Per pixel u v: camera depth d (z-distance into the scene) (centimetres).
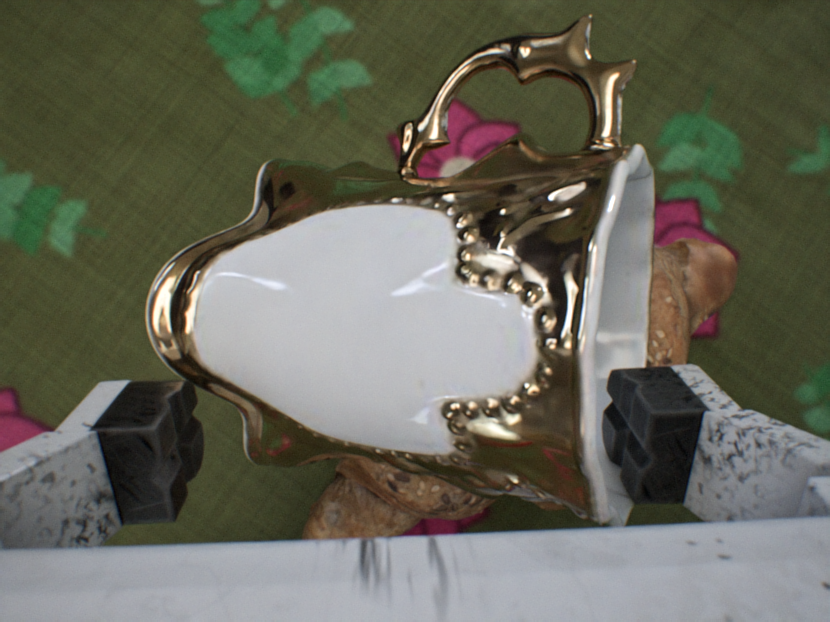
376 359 8.4
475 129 21.2
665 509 20.0
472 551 5.1
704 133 21.5
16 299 20.0
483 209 8.4
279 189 11.1
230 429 19.8
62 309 20.0
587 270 7.0
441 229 8.4
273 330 9.2
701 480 8.9
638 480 9.2
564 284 7.1
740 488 8.4
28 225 20.2
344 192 10.2
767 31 22.0
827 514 6.6
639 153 8.5
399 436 8.8
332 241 9.2
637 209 10.6
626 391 9.7
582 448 7.0
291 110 21.0
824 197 21.4
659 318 17.0
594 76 9.5
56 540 7.9
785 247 21.2
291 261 9.3
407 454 9.1
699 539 5.2
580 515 8.6
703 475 8.9
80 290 20.1
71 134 20.6
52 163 20.5
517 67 10.2
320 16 21.4
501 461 8.2
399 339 8.2
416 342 8.1
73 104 20.7
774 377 20.7
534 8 21.8
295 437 10.5
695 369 9.9
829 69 22.0
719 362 20.6
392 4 21.6
